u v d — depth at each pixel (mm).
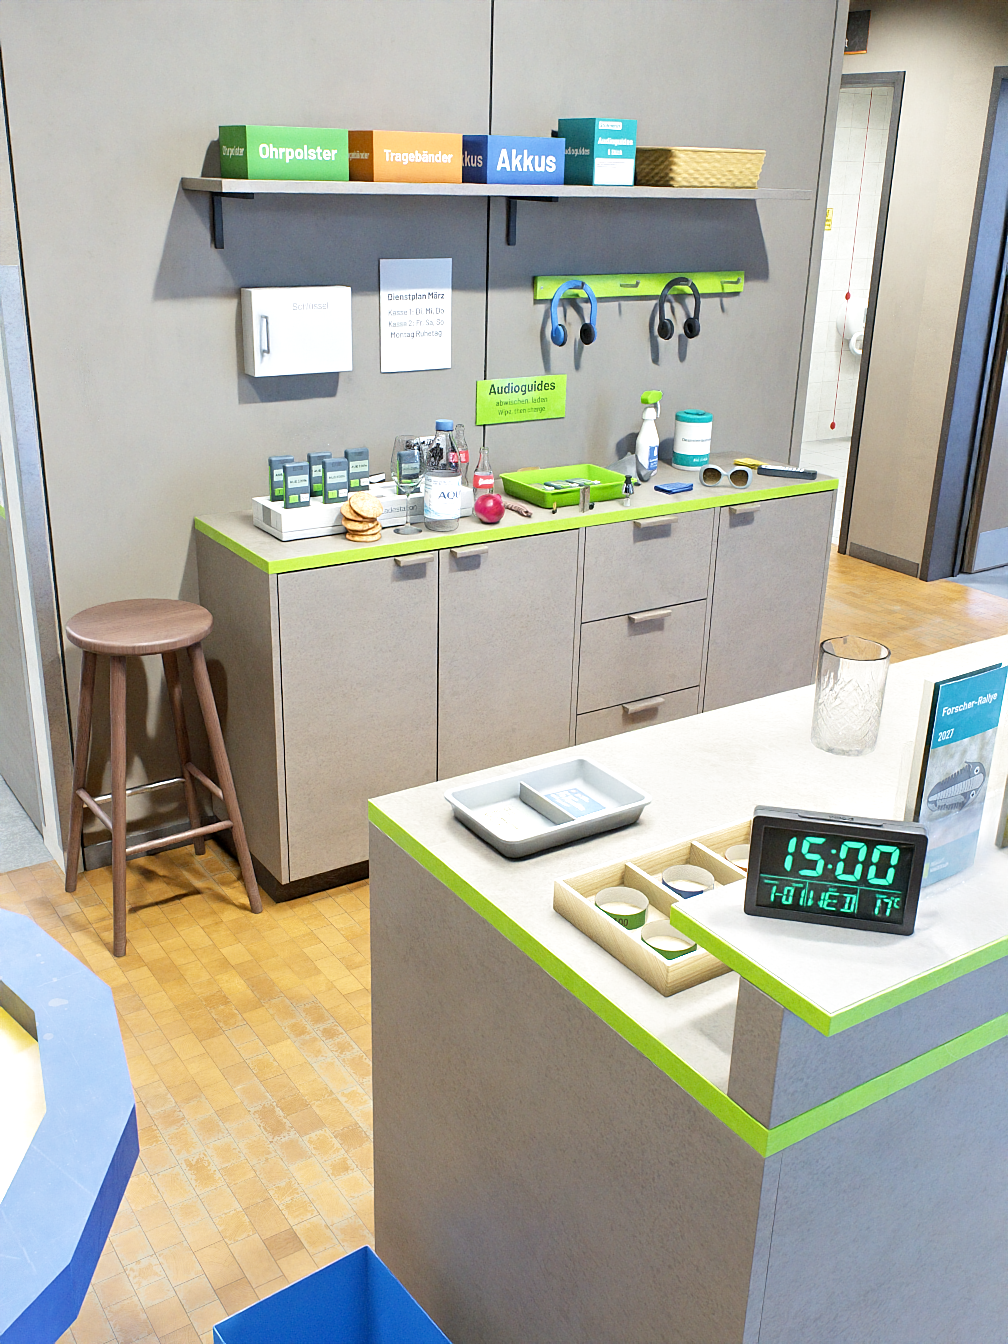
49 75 2759
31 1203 1117
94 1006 1376
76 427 3023
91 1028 1342
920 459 5924
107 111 2844
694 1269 1288
